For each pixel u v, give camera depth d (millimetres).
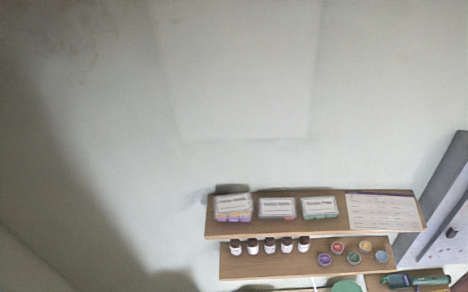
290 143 736
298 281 1435
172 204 892
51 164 692
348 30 500
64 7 394
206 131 680
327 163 804
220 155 749
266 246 1029
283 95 618
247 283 1411
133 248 1079
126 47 482
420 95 629
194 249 1121
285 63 554
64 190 780
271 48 524
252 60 543
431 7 458
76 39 448
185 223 979
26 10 378
